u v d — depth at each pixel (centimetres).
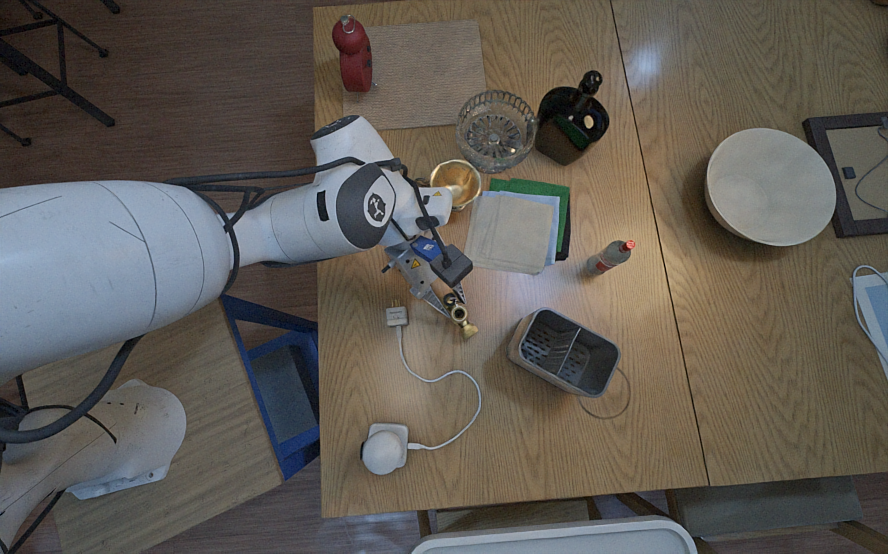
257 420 76.0
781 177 82.0
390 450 65.4
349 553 139.0
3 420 23.6
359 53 78.7
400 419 76.1
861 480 142.3
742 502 99.1
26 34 185.4
